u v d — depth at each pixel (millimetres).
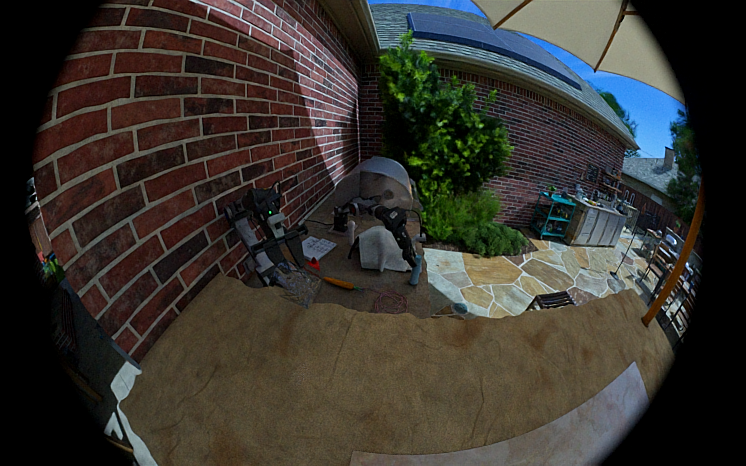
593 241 2266
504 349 347
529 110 2284
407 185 1386
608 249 2132
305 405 259
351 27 1400
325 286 790
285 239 434
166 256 369
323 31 1101
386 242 875
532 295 1670
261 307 491
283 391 280
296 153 1157
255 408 226
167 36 171
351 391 300
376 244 876
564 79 1753
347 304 705
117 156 180
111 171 170
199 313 414
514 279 1971
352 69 2116
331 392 294
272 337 405
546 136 2377
